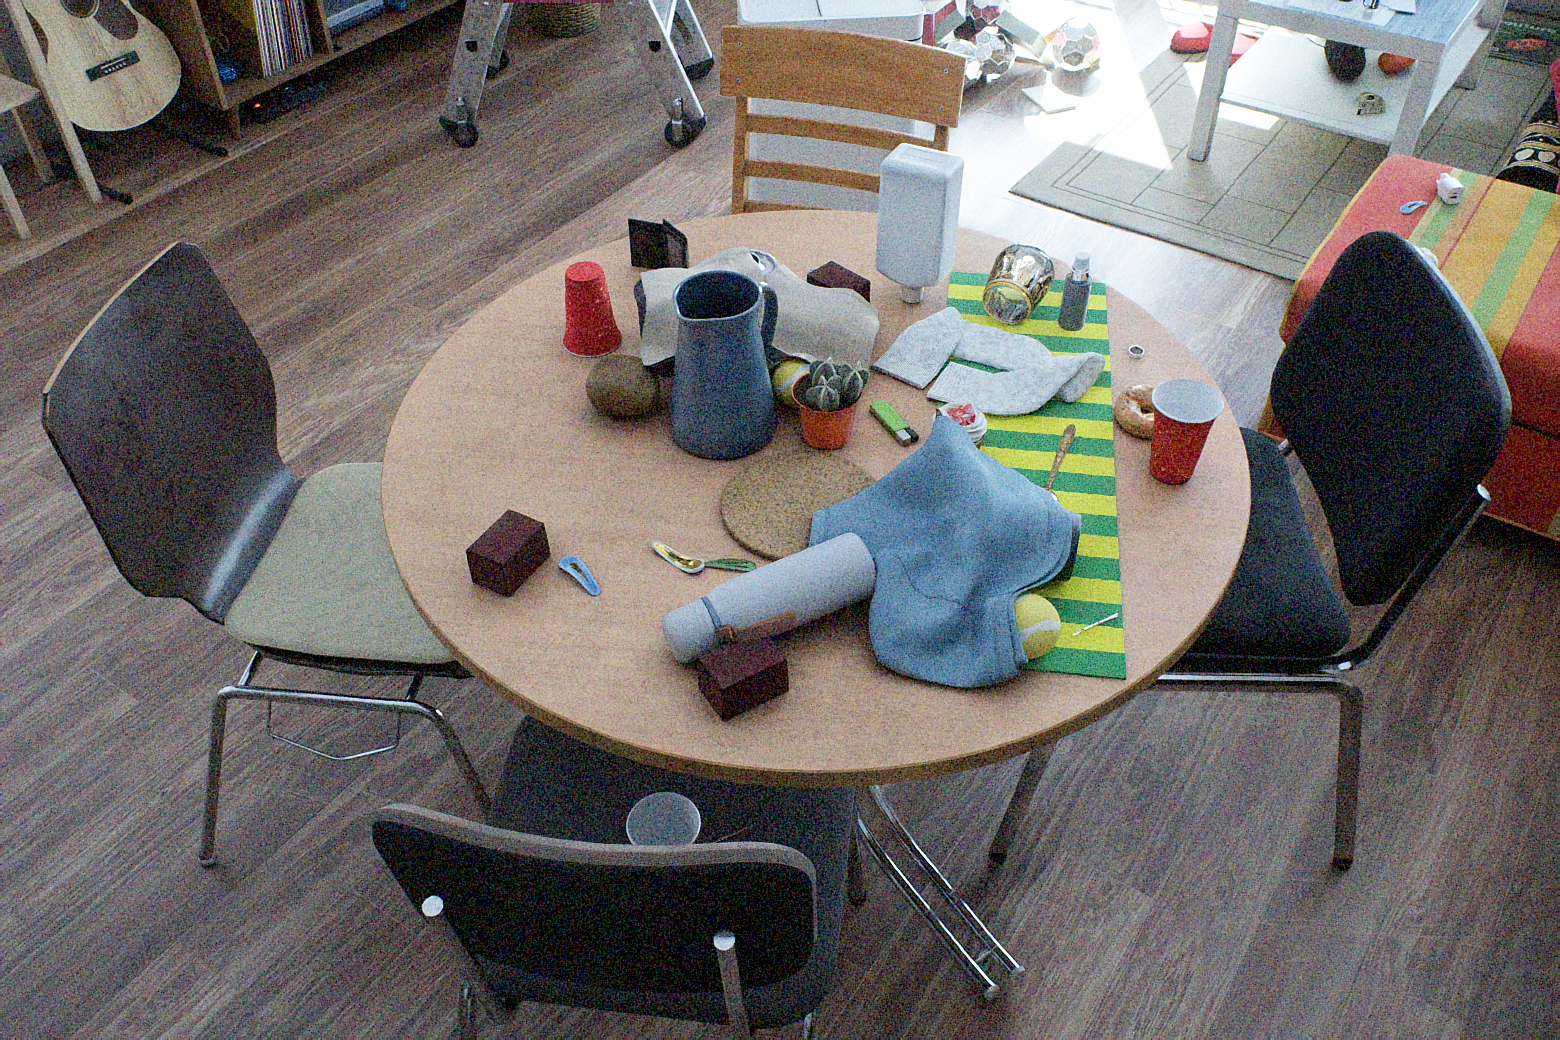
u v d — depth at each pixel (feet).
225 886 6.727
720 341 5.068
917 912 6.430
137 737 7.424
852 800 5.333
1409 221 8.454
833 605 4.594
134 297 5.753
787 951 4.204
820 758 4.294
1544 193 8.687
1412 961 6.362
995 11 13.353
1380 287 5.978
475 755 7.309
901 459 5.373
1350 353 6.128
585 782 5.324
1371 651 5.893
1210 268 10.799
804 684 4.520
